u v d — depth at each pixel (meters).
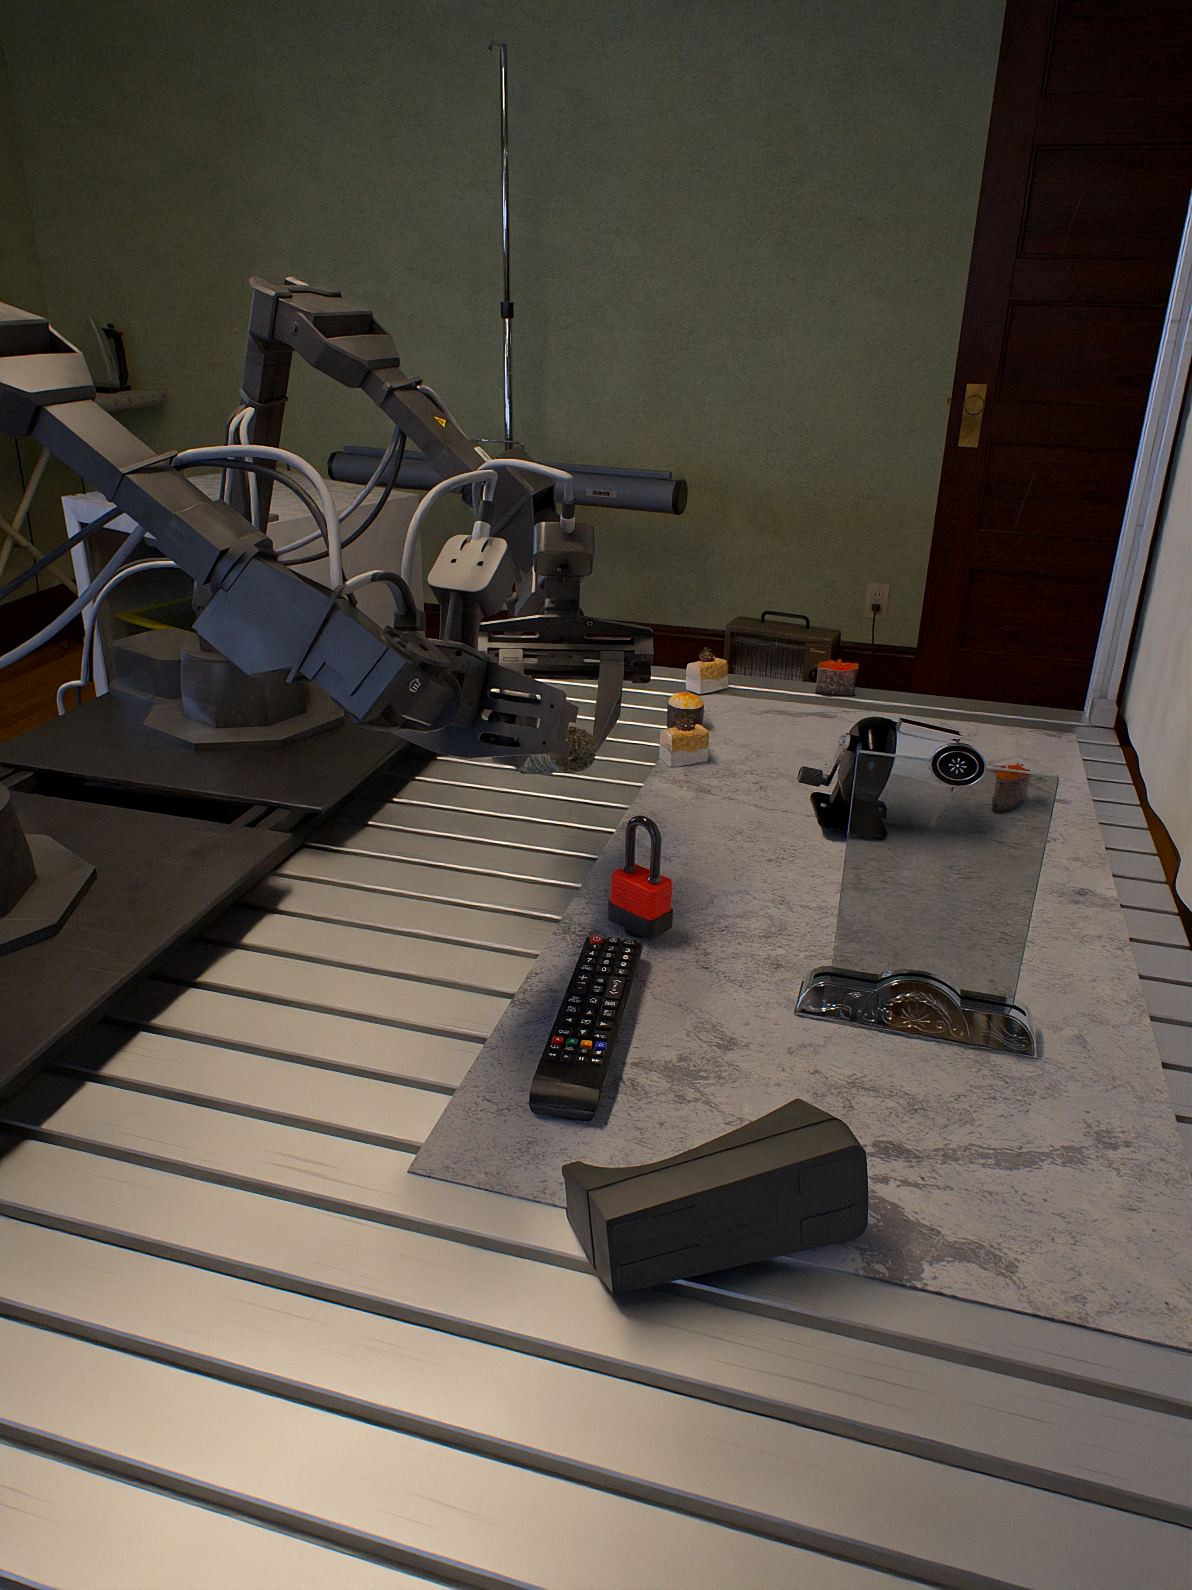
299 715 1.217
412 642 0.682
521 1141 0.707
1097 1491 0.515
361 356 0.993
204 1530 0.489
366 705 0.657
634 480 3.091
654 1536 0.490
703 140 3.186
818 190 3.162
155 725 1.184
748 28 3.053
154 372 3.889
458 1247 0.632
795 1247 0.620
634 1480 0.514
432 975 0.874
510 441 3.202
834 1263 0.624
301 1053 0.785
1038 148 2.855
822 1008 0.826
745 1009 0.837
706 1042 0.801
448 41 3.252
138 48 3.478
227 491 1.067
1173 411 1.252
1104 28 2.730
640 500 3.085
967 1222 0.653
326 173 3.483
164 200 3.644
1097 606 3.248
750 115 3.132
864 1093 0.754
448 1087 0.758
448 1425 0.536
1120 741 3.365
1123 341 2.973
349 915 0.952
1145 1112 0.741
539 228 3.389
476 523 0.754
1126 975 0.887
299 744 1.168
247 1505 0.504
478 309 3.528
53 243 3.798
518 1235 0.641
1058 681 3.349
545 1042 0.798
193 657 1.164
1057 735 1.348
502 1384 0.555
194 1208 0.655
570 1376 0.560
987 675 3.402
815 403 3.385
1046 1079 0.770
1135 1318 0.594
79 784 1.172
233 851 0.953
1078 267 2.927
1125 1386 0.560
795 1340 0.581
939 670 3.437
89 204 3.713
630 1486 0.515
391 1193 0.668
